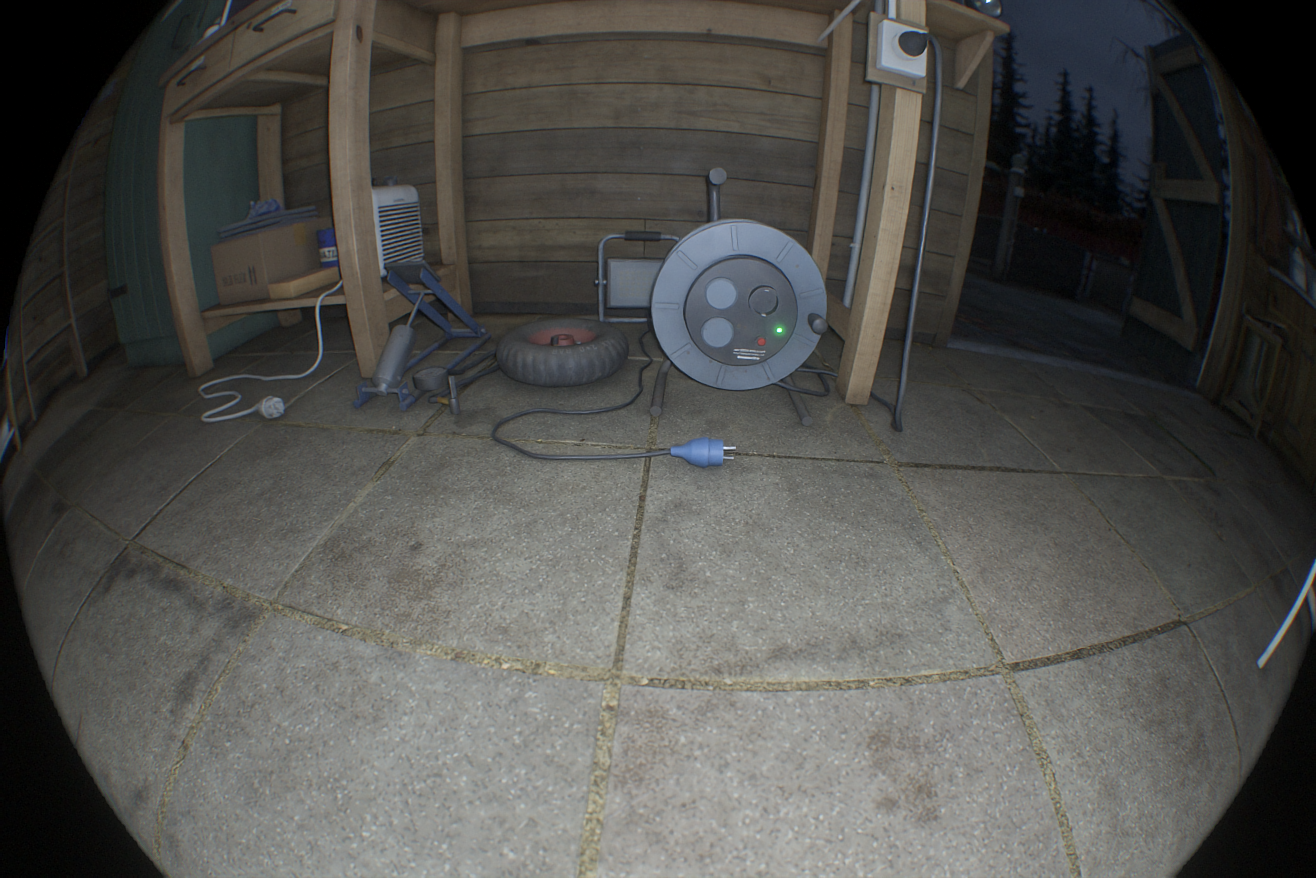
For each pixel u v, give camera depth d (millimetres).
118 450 517
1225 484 605
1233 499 549
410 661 325
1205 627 302
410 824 210
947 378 978
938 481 598
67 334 726
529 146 1006
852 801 246
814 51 851
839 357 1038
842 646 366
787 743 289
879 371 976
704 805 249
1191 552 429
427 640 345
